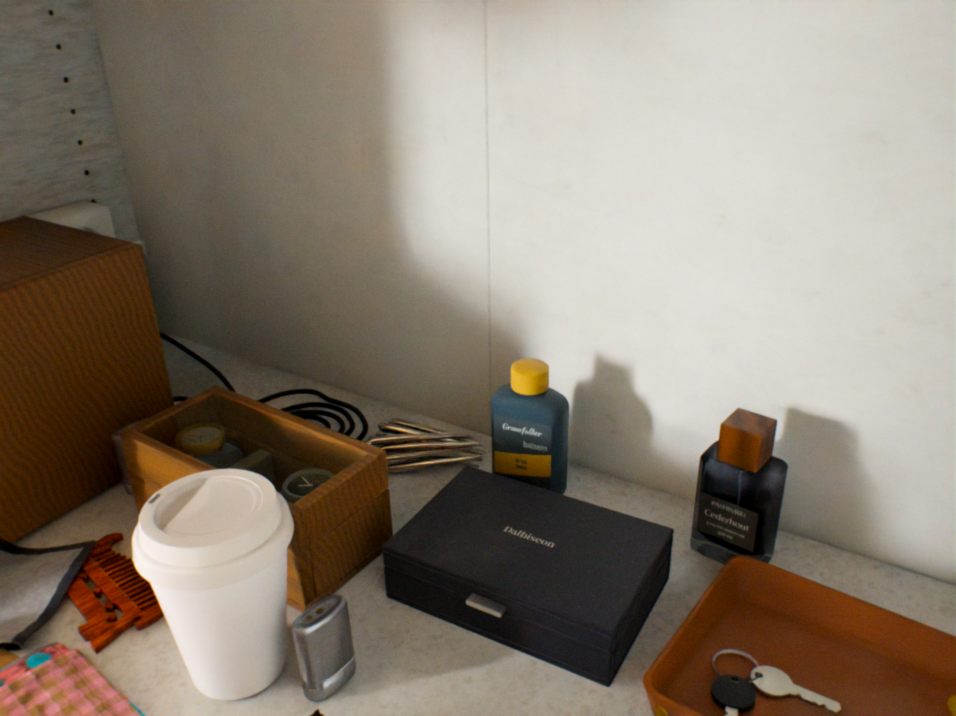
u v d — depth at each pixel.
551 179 0.659
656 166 0.608
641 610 0.558
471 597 0.550
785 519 0.660
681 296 0.636
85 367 0.679
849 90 0.521
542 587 0.542
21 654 0.561
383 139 0.734
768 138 0.558
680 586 0.607
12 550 0.652
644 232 0.633
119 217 0.958
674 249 0.625
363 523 0.616
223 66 0.806
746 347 0.623
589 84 0.612
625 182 0.626
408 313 0.797
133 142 0.924
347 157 0.764
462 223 0.722
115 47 0.881
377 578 0.621
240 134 0.828
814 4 0.514
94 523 0.688
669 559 0.602
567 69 0.617
